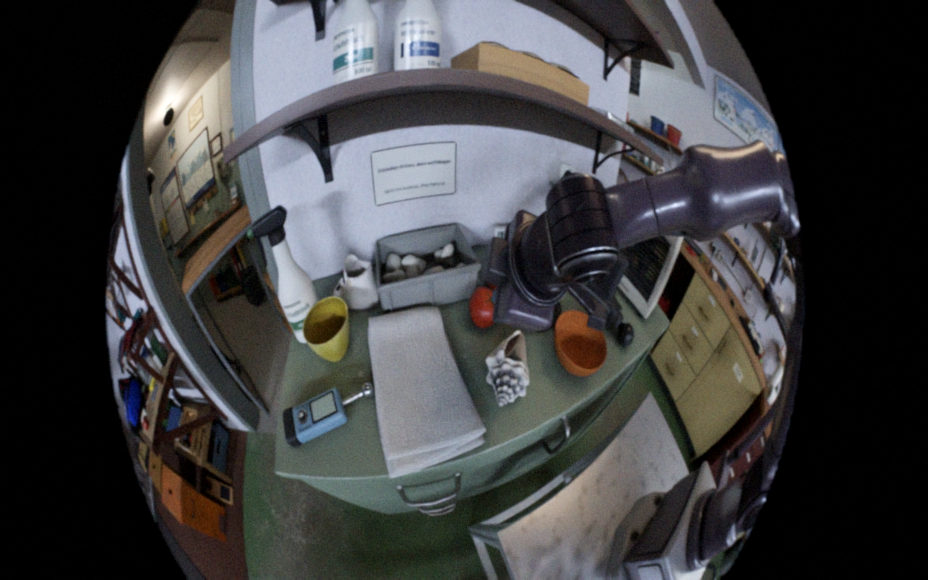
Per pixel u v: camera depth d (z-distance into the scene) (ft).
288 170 1.157
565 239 0.390
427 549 2.276
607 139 1.703
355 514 2.498
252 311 5.261
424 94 1.228
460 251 1.805
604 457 1.084
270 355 4.308
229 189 3.862
